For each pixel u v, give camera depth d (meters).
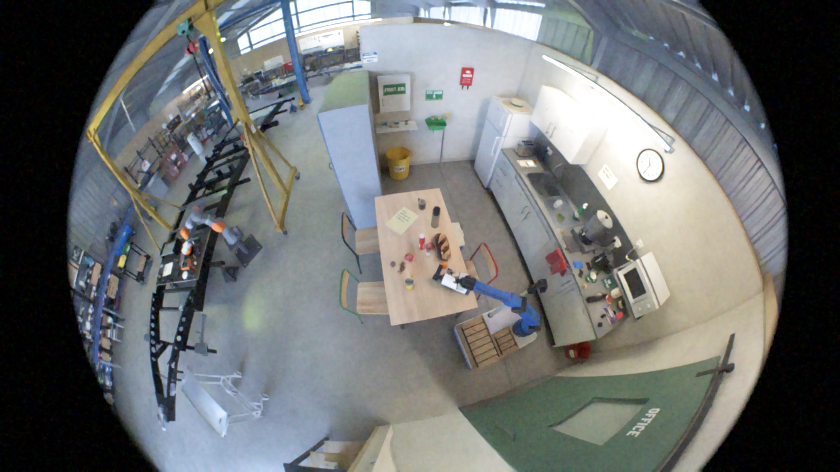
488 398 1.893
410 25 1.711
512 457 0.637
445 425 1.722
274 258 2.653
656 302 0.981
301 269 2.604
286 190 2.897
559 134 1.929
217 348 1.806
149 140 2.746
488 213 3.245
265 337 2.056
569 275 1.866
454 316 2.386
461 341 1.997
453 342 2.249
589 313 1.562
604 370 1.291
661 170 1.006
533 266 2.517
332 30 6.807
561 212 2.180
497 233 3.058
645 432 0.285
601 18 0.831
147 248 2.350
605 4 0.668
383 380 1.979
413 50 2.019
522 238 2.695
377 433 1.451
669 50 0.499
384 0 6.112
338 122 1.580
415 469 1.393
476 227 3.095
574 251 1.885
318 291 2.468
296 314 2.278
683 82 0.547
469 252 2.873
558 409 0.986
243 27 4.270
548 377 1.840
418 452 1.525
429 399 1.889
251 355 1.889
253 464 1.003
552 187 2.451
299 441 1.412
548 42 1.926
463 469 1.395
